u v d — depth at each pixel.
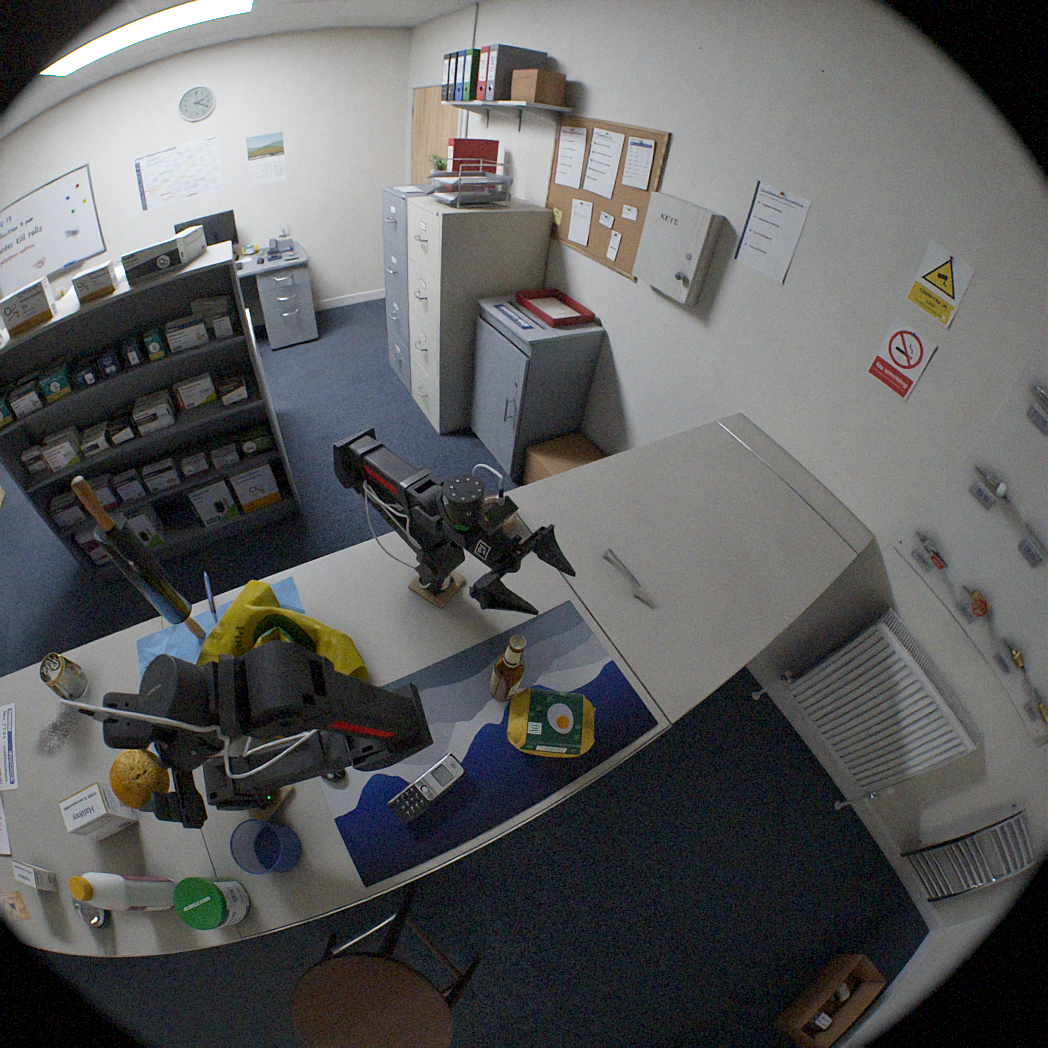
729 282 1.359
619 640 0.886
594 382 2.242
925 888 0.963
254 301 3.437
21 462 1.211
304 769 0.516
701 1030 0.813
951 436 0.861
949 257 0.677
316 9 1.459
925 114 0.491
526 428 2.244
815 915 1.086
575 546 1.039
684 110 1.150
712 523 1.131
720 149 1.129
